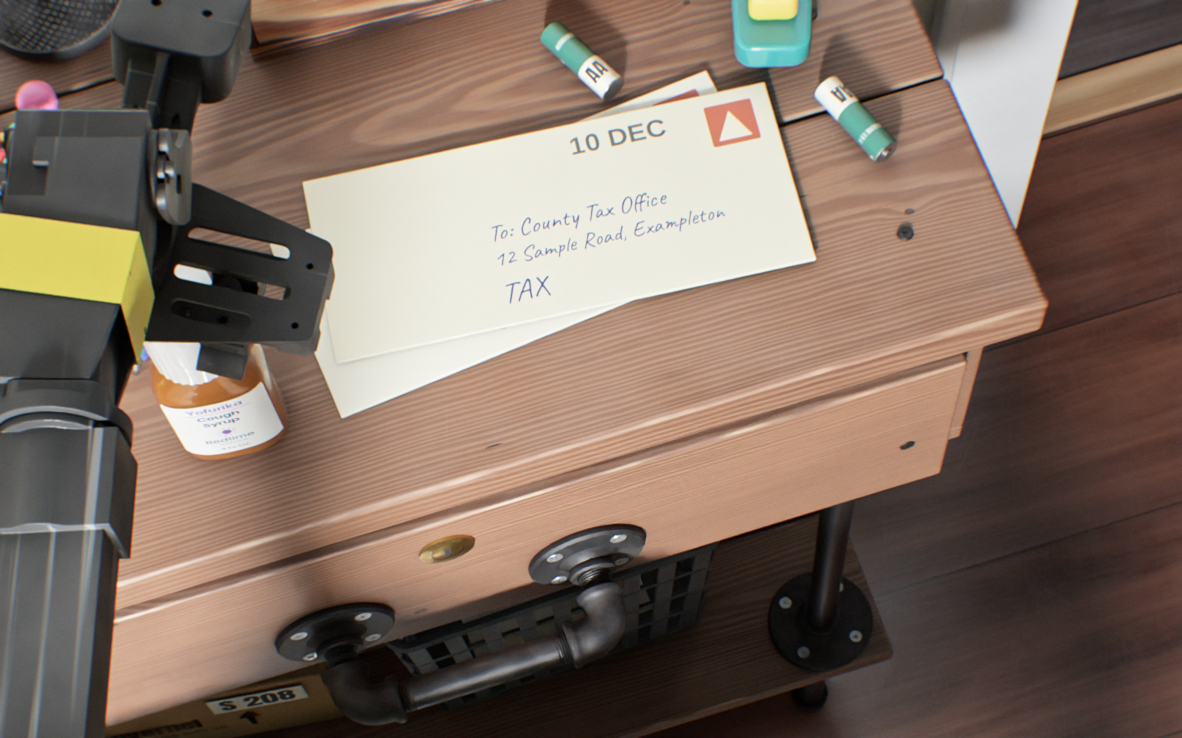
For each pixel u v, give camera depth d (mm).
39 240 679
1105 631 1800
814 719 1789
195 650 1093
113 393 691
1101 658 1791
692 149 1064
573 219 1054
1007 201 1823
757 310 1032
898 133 1064
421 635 1621
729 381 1018
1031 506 1849
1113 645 1794
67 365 660
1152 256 1934
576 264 1044
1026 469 1863
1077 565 1824
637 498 1082
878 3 1096
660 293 1036
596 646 1099
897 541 1846
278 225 821
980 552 1836
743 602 1616
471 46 1105
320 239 821
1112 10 2040
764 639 1603
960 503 1855
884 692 1794
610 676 1601
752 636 1605
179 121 806
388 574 1076
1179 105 1994
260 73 1109
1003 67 1616
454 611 1153
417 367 1031
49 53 1112
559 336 1034
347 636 1108
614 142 1069
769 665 1595
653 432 1022
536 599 1418
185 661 1103
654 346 1028
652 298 1039
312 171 1083
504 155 1071
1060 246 1945
